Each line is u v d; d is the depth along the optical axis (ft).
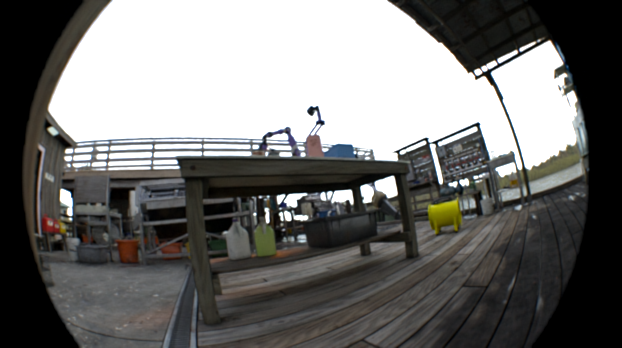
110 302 2.470
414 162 14.479
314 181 6.430
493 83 8.155
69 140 8.274
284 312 3.057
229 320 2.746
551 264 1.244
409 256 5.150
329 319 2.614
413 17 6.339
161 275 5.705
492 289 1.850
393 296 2.964
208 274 2.787
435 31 6.464
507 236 3.665
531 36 4.265
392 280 3.762
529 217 4.148
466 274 2.772
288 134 5.953
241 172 3.354
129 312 2.338
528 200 6.734
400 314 2.296
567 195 3.308
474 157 10.077
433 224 7.340
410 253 5.129
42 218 4.638
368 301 3.015
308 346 1.932
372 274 4.536
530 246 2.334
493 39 6.220
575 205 1.984
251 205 10.649
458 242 5.112
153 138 17.812
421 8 5.760
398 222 16.149
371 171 4.779
